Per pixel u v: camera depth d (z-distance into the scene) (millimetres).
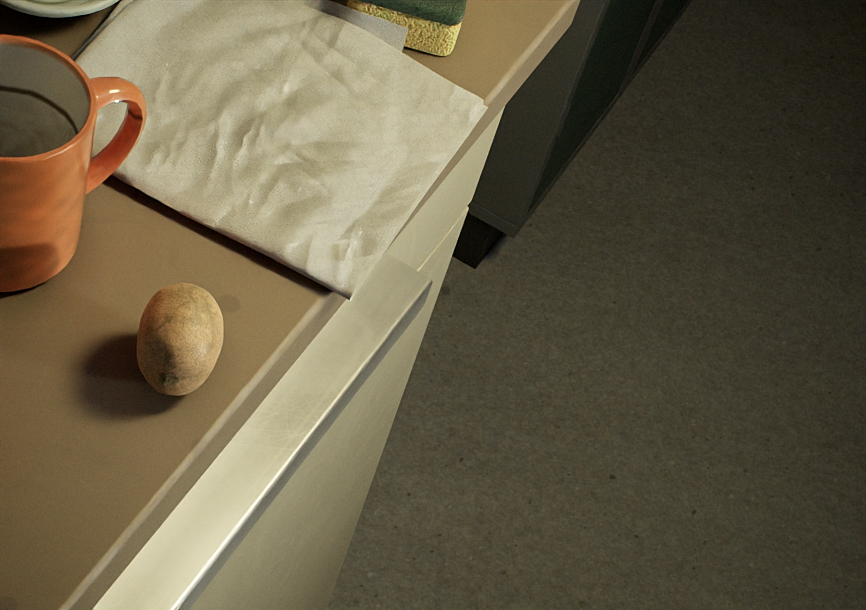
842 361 2281
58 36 1054
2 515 860
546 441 2108
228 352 944
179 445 904
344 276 981
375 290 1138
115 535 866
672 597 2016
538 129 2056
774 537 2095
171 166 1005
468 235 2213
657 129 2464
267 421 1062
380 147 1051
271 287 976
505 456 2083
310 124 1049
